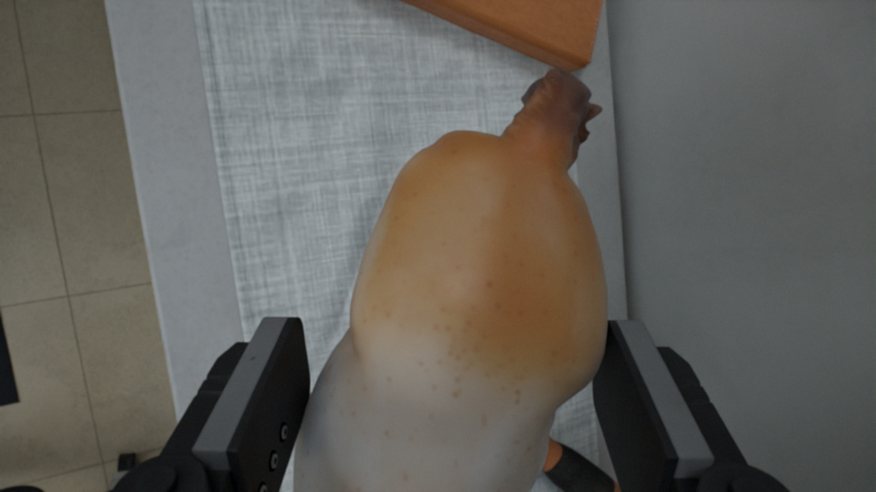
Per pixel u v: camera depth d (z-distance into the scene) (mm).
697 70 401
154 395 973
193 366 329
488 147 109
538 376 93
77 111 894
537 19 381
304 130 347
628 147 474
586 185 447
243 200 334
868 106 305
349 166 361
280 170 343
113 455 951
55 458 913
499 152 108
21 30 853
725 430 86
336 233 361
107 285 930
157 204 315
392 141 373
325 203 356
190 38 316
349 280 366
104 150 915
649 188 460
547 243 99
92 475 939
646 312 485
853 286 327
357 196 365
